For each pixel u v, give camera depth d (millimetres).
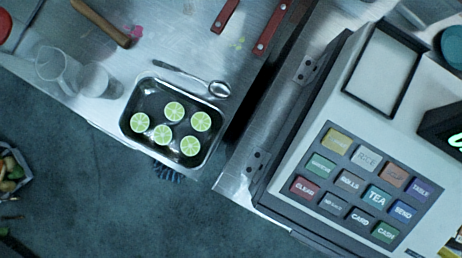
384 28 419
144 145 587
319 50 625
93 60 624
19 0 617
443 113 378
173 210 1501
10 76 1530
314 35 626
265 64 1532
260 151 613
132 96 591
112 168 1510
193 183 1507
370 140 435
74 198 1503
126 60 624
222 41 626
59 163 1511
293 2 629
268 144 617
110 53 625
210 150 586
